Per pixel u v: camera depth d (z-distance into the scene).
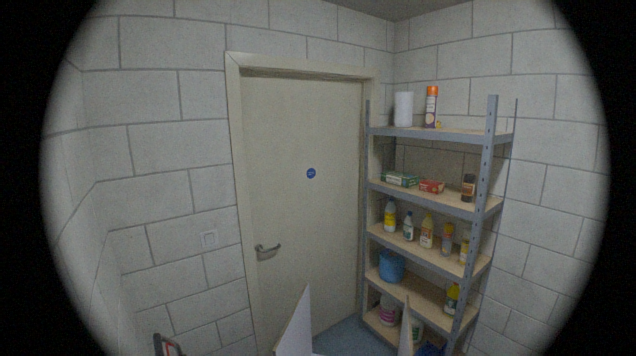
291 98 1.479
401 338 1.347
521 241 1.273
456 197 1.382
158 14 0.931
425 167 1.724
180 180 1.115
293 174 1.584
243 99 1.316
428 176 1.715
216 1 1.053
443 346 1.645
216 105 1.150
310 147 1.622
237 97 1.189
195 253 1.212
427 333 1.833
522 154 1.219
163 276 1.134
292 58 1.317
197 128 1.120
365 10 1.510
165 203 1.093
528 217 1.229
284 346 1.111
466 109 1.432
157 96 0.998
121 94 0.916
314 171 1.675
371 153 1.824
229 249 1.317
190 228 1.178
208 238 1.232
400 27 1.700
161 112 1.019
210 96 1.127
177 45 1.002
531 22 1.060
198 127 1.122
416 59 1.646
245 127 1.350
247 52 1.186
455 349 1.661
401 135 1.451
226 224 1.283
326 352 1.831
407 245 1.606
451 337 1.336
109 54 0.858
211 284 1.288
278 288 1.677
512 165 1.268
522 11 1.080
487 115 1.049
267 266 1.594
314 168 1.672
